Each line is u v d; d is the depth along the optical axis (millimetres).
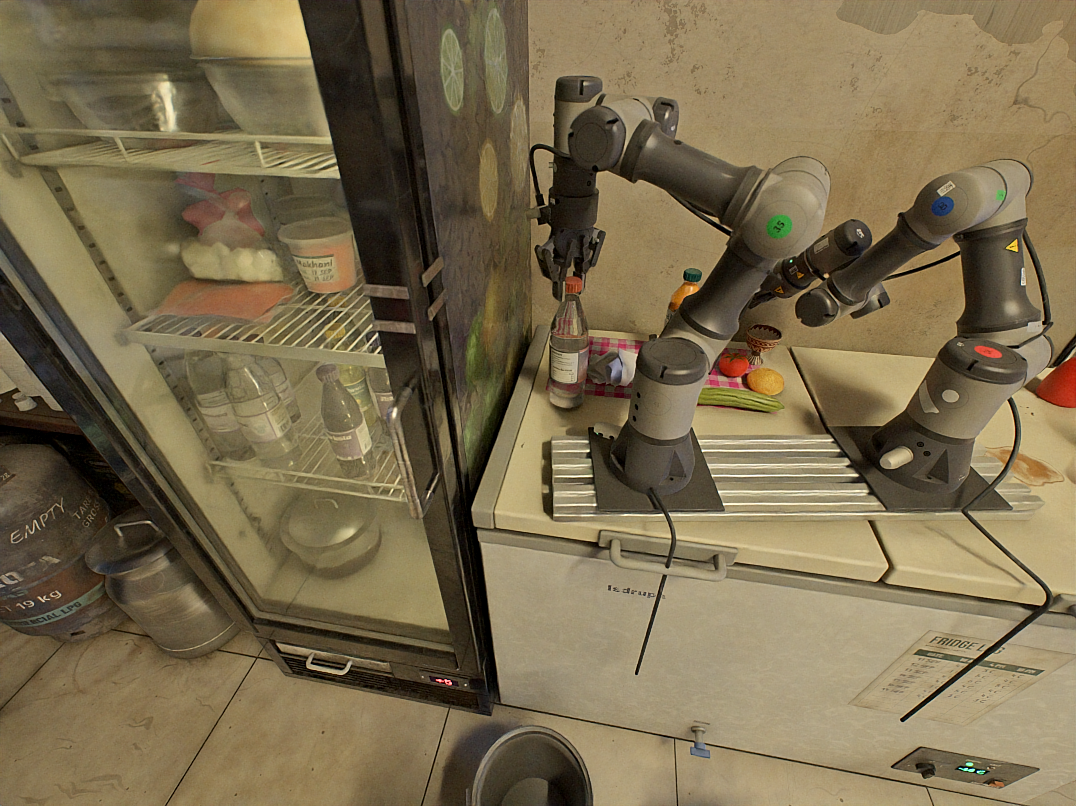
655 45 885
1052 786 981
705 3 838
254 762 1181
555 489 707
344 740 1218
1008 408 928
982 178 577
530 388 978
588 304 1229
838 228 817
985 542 681
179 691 1309
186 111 583
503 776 1085
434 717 1260
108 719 1255
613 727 1242
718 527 702
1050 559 659
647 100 575
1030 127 866
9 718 1257
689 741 1219
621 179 1035
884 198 973
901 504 677
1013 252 640
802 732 1024
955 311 1085
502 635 984
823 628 777
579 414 911
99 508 1348
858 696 890
